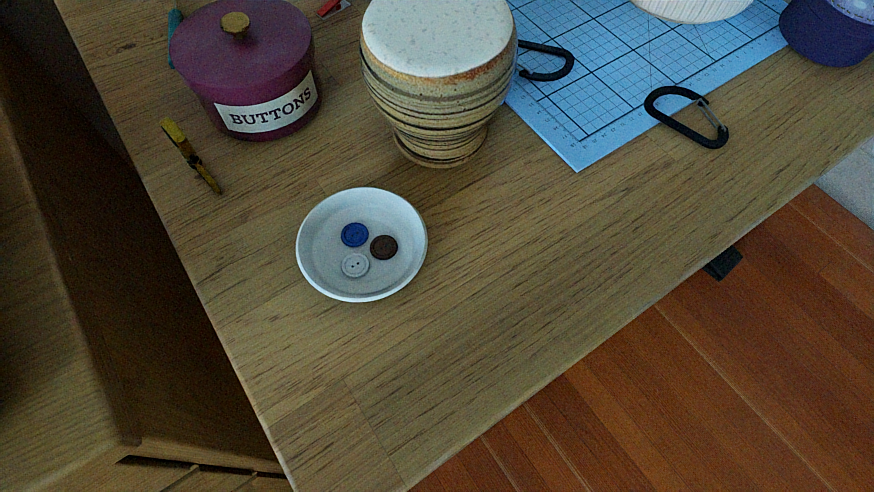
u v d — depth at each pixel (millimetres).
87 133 635
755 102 382
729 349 1045
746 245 1170
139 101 372
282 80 311
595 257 313
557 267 309
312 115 360
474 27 264
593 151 351
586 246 317
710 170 349
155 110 368
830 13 373
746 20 424
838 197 1228
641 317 1077
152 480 372
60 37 628
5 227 300
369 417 264
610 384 1005
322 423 262
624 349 1041
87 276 373
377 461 253
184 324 553
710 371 1021
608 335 290
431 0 274
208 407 466
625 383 1006
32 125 451
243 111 322
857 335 1065
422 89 257
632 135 359
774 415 980
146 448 329
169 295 563
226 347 281
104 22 415
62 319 272
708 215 330
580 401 987
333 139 357
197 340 566
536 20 420
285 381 272
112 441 243
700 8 394
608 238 320
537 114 367
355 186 337
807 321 1079
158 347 431
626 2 434
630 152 355
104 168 615
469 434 260
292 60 312
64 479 239
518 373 276
